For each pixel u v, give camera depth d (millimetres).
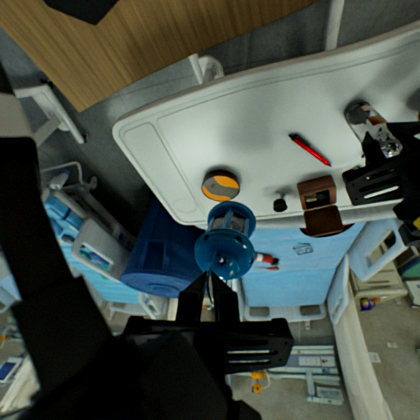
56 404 61
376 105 326
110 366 72
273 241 1325
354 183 223
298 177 489
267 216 627
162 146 445
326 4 799
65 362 65
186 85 1145
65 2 345
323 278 1757
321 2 796
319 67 289
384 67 280
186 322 176
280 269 1713
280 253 1458
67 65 437
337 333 1954
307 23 853
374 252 2001
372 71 285
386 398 1682
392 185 213
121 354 78
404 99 313
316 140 400
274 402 1841
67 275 80
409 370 1750
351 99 323
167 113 381
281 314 2205
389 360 1817
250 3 336
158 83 1140
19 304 65
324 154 426
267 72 304
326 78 302
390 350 1858
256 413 123
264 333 174
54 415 60
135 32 382
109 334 77
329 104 336
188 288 219
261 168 477
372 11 809
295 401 1808
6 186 81
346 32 865
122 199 2098
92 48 407
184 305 193
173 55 416
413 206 166
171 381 65
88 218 1460
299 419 1727
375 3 791
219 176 480
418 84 294
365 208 600
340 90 314
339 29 859
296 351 2020
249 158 456
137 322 173
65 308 72
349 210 611
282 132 394
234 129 399
